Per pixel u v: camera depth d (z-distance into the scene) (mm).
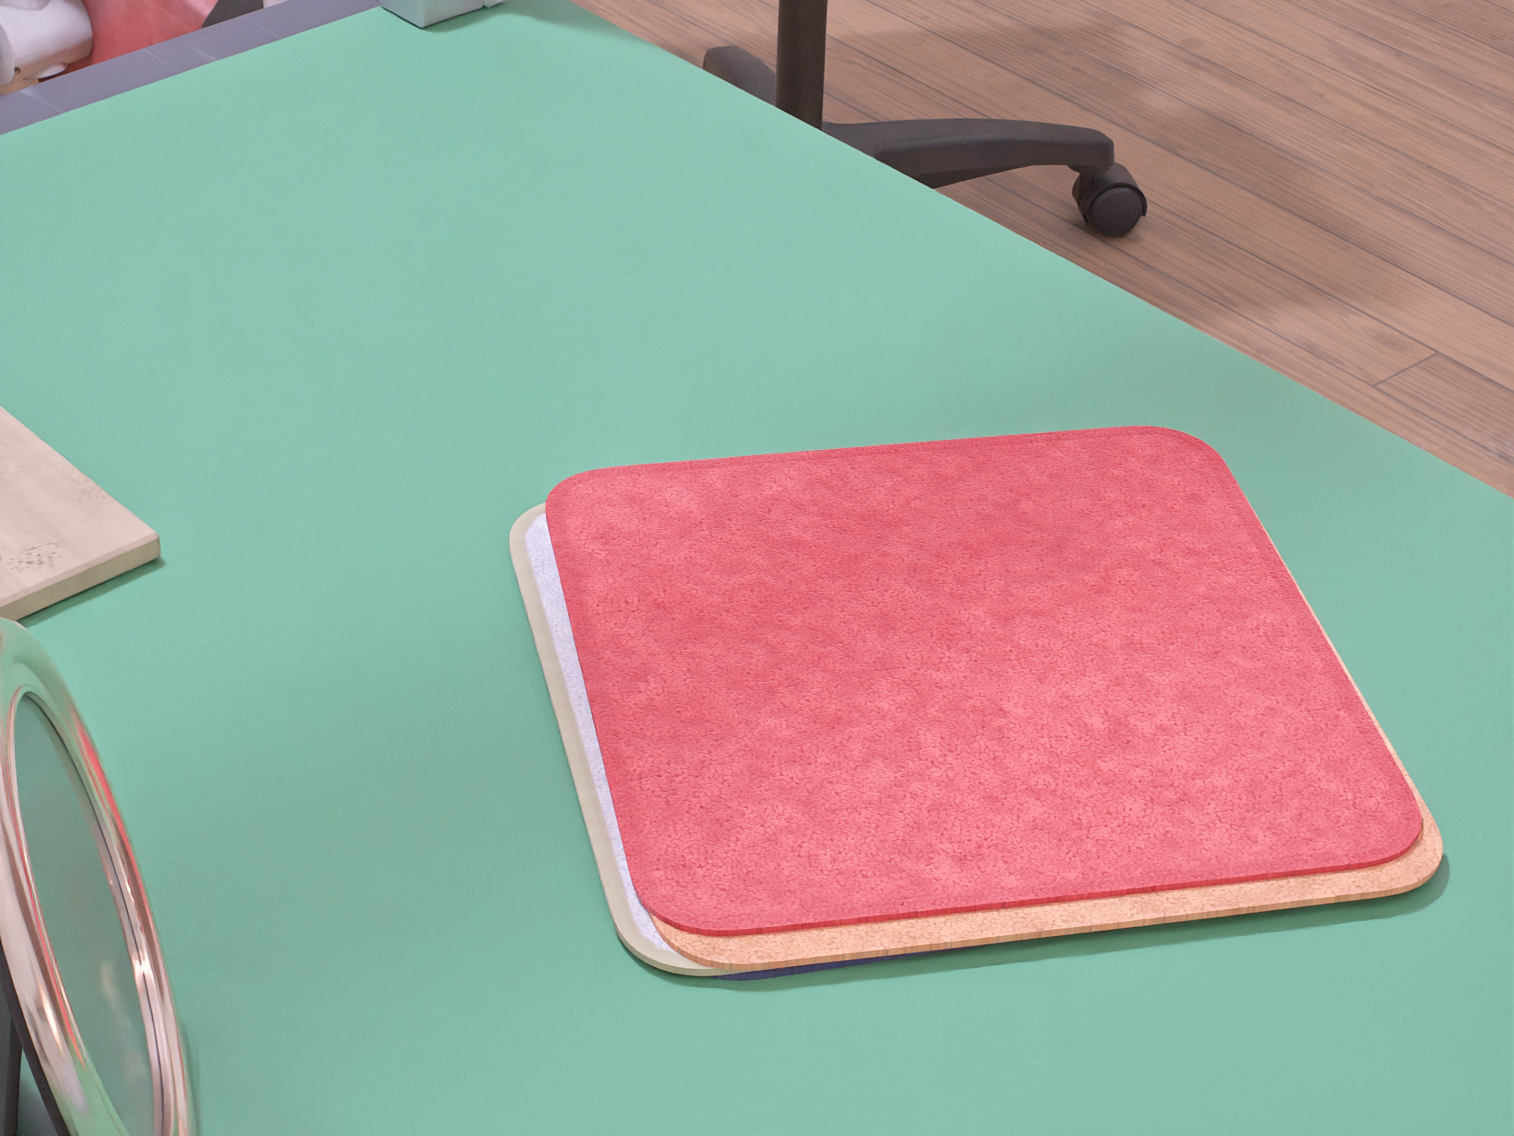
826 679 775
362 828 735
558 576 815
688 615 796
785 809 732
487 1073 667
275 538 834
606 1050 675
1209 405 904
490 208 992
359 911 710
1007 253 977
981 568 817
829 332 933
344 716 770
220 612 805
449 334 925
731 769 744
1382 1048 681
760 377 910
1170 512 842
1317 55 3041
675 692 769
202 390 896
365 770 753
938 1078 670
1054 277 965
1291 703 772
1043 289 958
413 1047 673
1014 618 799
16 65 2280
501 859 727
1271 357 2550
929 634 792
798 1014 686
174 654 789
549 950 701
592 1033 679
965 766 748
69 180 1001
